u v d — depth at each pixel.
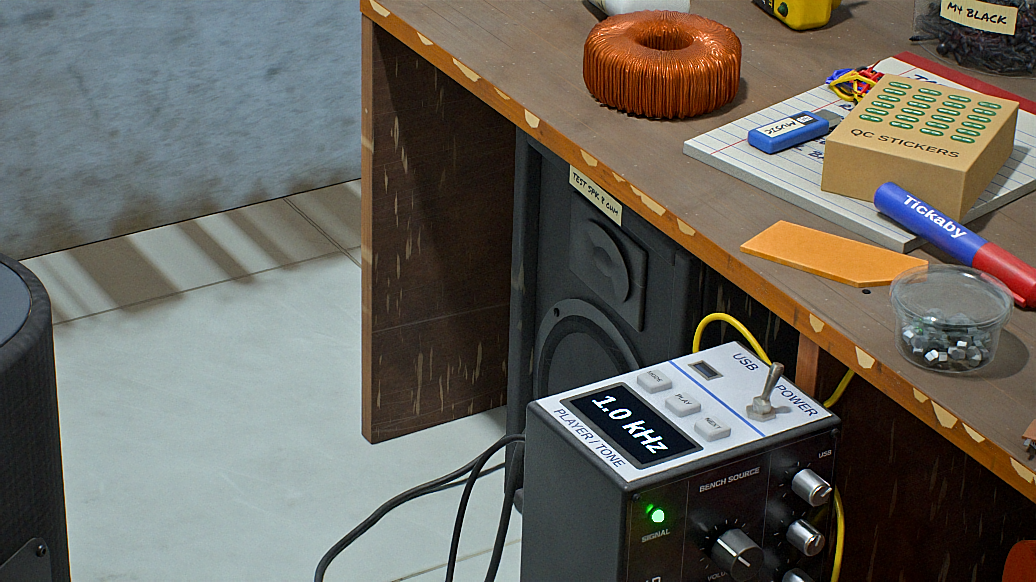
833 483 1.236
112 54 1.921
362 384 1.726
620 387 1.236
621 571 1.183
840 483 1.293
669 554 1.194
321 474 1.704
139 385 1.798
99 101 1.933
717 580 1.222
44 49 1.887
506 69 1.477
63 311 1.889
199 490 1.682
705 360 1.262
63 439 1.732
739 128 1.398
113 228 1.992
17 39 1.871
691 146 1.377
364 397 1.728
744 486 1.202
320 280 1.943
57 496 1.189
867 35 1.539
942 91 1.375
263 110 2.019
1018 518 1.390
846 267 1.266
